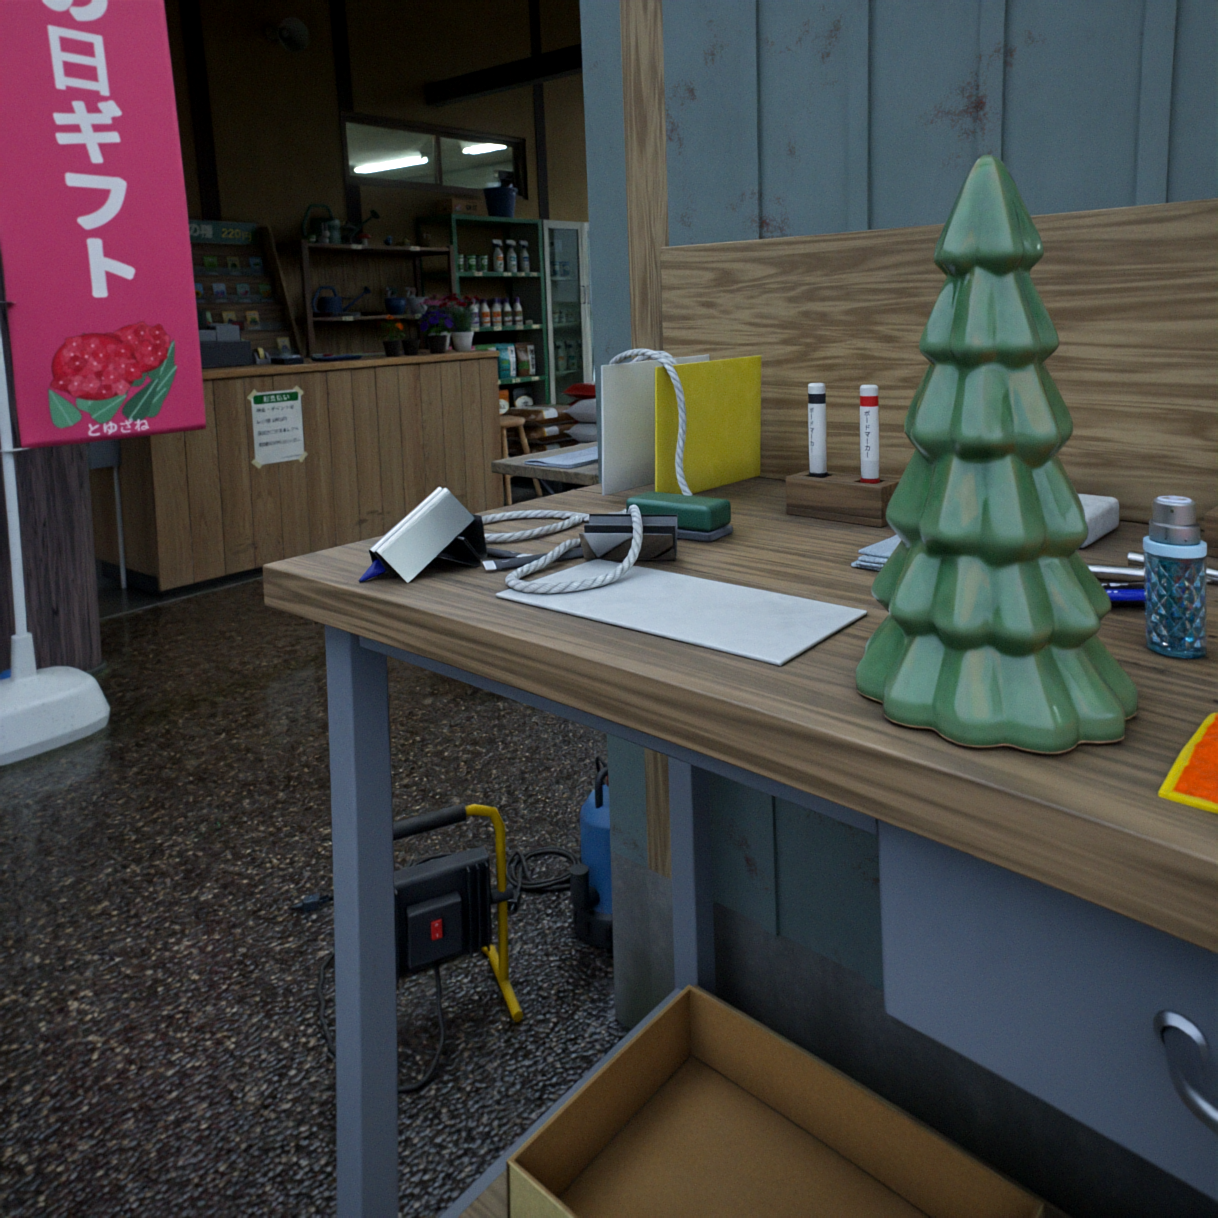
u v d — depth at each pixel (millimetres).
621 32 1340
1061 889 447
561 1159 1037
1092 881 437
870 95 1111
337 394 4314
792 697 560
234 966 1696
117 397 2771
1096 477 973
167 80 2845
